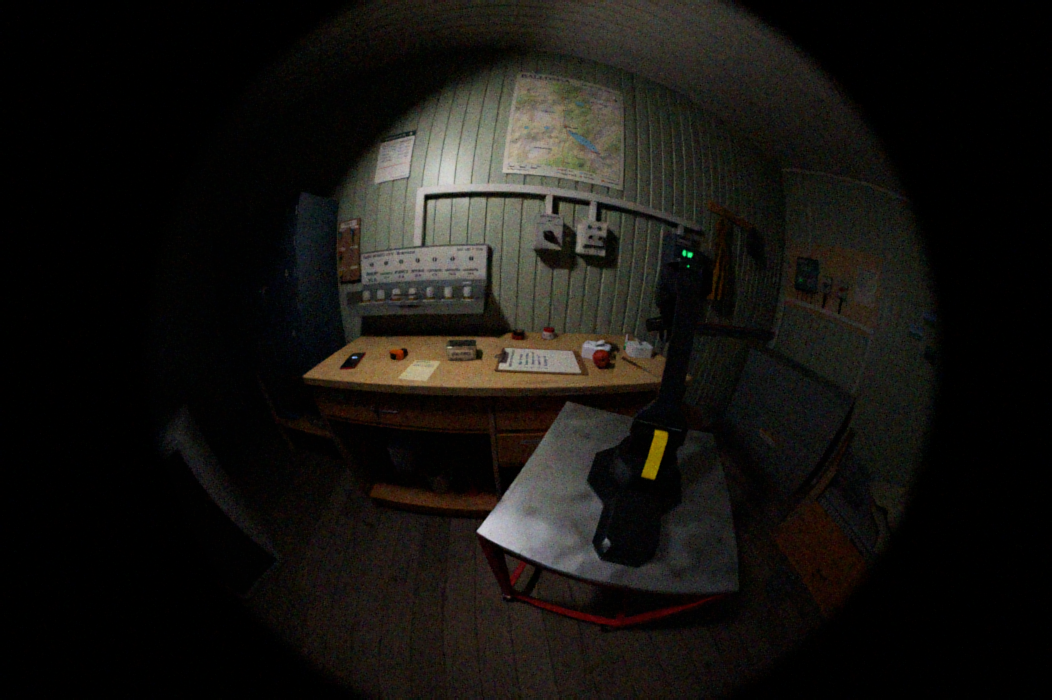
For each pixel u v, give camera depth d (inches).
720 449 57.15
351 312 33.16
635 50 16.63
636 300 47.76
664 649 9.67
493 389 25.91
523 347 38.40
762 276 50.50
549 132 31.94
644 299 47.93
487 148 32.06
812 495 17.44
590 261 43.39
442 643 11.62
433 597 19.91
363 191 30.25
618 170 36.45
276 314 24.15
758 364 53.61
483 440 54.02
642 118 31.36
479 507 36.57
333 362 26.54
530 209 38.14
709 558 8.13
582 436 21.37
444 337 40.65
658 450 13.26
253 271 19.13
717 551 8.41
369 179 29.71
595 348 34.69
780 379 44.44
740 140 32.49
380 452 40.79
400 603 16.48
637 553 8.85
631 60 20.76
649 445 14.06
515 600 22.45
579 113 30.41
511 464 31.83
